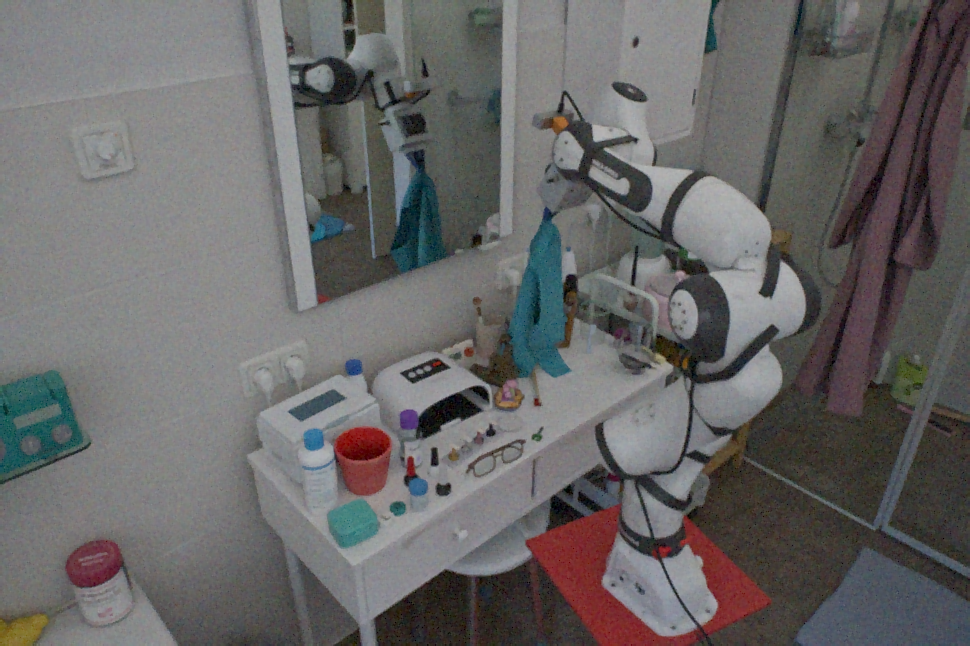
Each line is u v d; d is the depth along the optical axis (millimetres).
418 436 1553
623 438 1213
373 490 1397
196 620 1641
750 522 2388
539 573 2207
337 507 1323
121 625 1365
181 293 1330
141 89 1158
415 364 1623
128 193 1203
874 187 1905
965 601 2110
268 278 1440
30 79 1063
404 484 1431
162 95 1182
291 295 1469
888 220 1873
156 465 1426
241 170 1320
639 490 1309
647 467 1224
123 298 1262
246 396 1497
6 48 1030
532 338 1626
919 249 1923
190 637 1648
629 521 1355
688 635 1325
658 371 1773
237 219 1350
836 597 2121
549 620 2064
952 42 1700
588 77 1729
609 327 2351
